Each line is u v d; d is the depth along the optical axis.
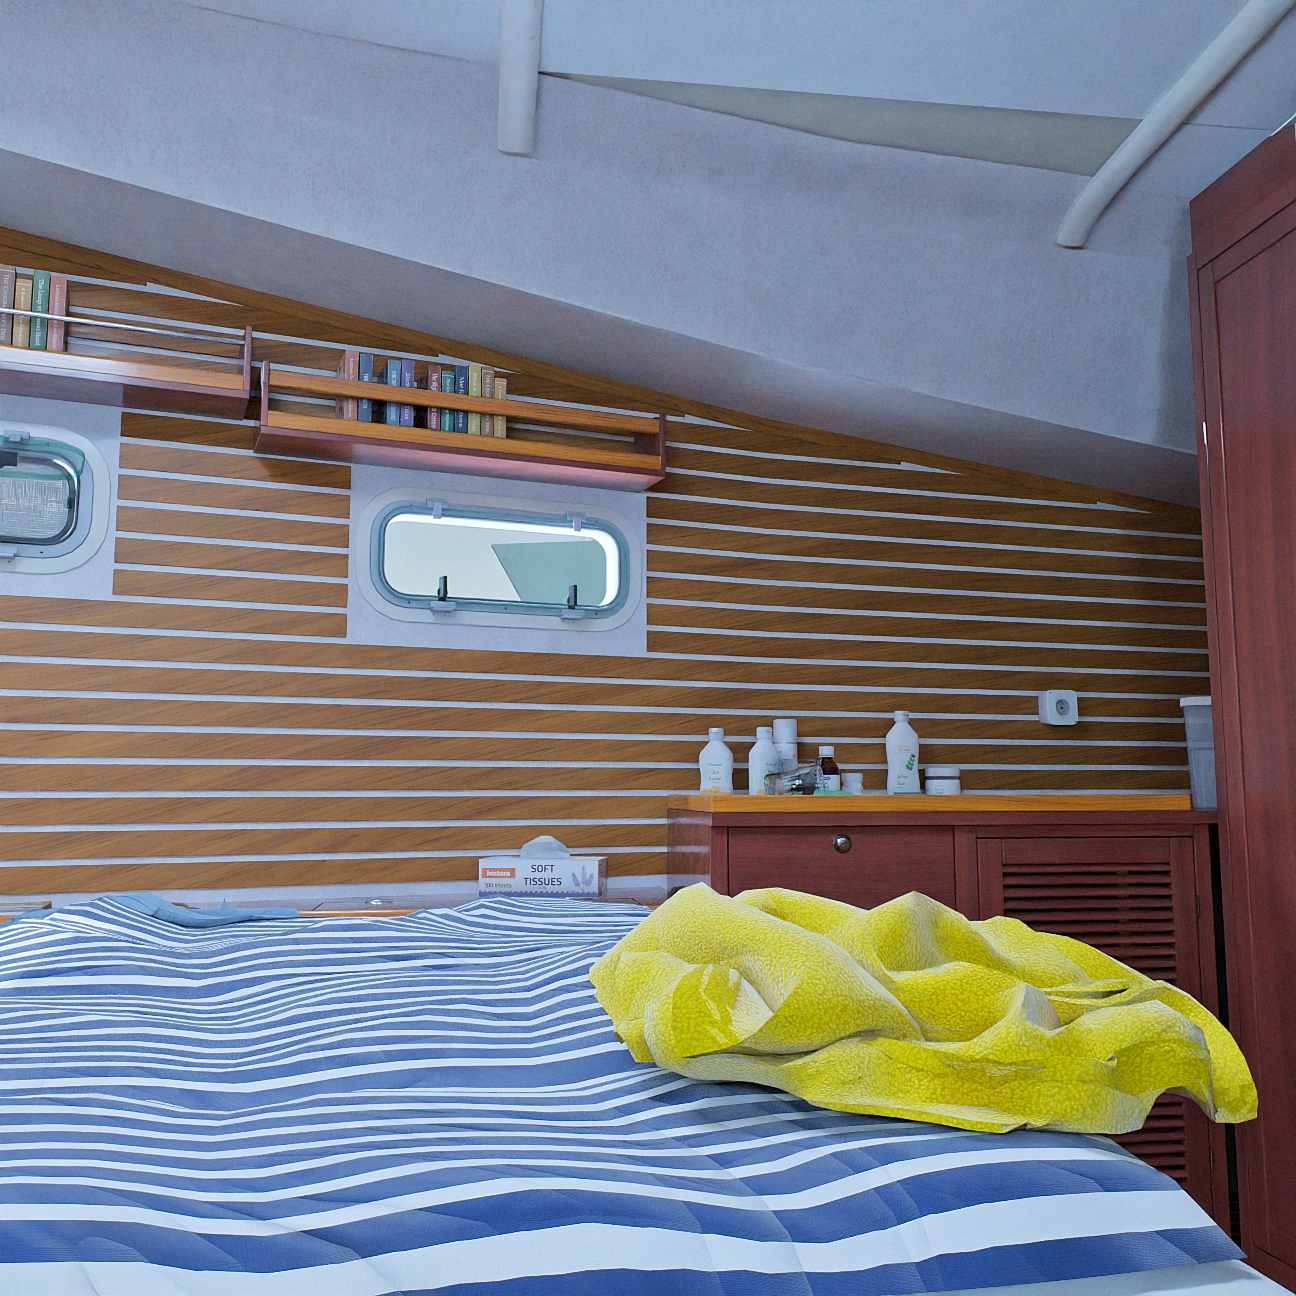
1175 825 2.175
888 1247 0.477
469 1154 0.529
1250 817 2.082
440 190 2.073
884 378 2.445
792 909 0.705
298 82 1.931
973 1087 0.562
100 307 2.201
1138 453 2.690
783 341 2.367
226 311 2.289
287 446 2.235
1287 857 1.985
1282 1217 1.984
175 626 2.193
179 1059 0.749
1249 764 2.087
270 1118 0.608
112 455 2.186
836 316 2.373
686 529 2.624
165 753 2.164
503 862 2.262
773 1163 0.536
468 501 2.435
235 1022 0.864
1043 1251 0.482
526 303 2.232
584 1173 0.506
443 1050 0.739
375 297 2.280
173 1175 0.516
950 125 2.105
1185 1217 0.505
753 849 2.064
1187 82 1.959
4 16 1.782
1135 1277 0.496
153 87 1.891
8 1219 0.452
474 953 1.071
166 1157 0.542
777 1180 0.520
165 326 2.243
